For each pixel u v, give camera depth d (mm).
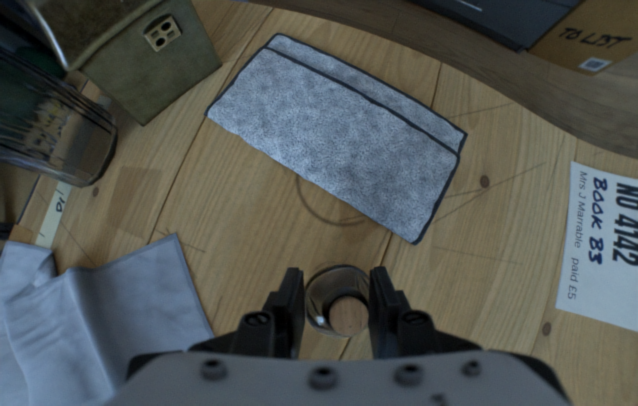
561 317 195
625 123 996
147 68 183
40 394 187
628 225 204
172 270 213
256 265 214
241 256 215
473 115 228
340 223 217
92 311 190
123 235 220
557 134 224
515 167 219
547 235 208
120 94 183
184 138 232
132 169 230
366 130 219
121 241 219
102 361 175
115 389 171
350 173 213
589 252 201
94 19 124
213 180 226
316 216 218
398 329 85
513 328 196
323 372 53
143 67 179
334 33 246
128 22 136
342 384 52
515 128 226
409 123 219
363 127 220
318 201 220
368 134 219
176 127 234
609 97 1020
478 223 213
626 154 971
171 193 225
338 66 234
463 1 927
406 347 74
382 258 215
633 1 803
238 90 228
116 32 136
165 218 222
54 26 117
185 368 57
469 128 226
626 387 184
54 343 198
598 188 211
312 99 225
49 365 192
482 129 226
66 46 124
